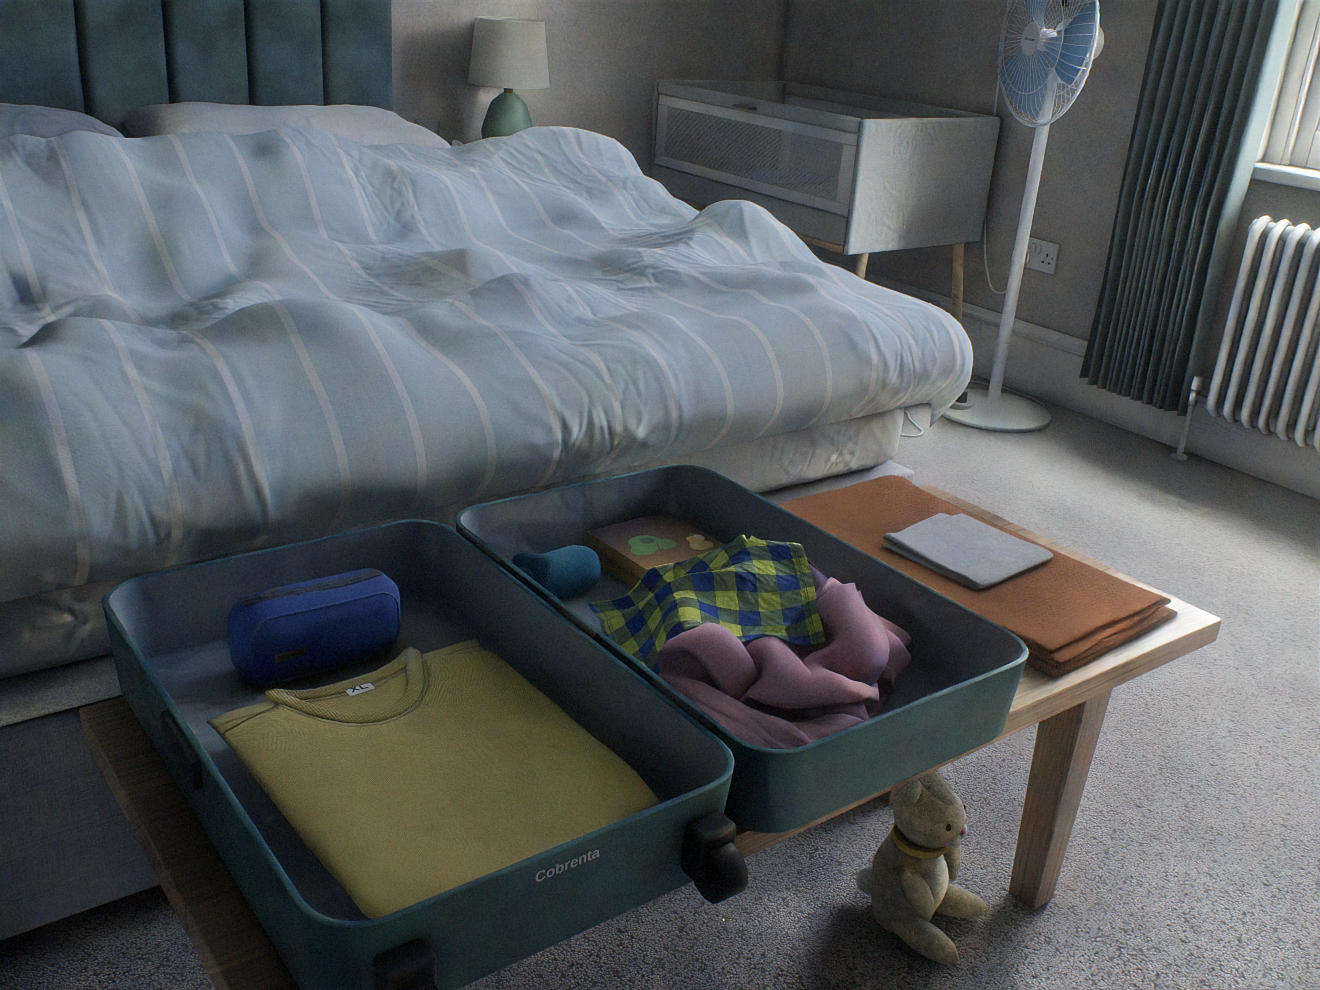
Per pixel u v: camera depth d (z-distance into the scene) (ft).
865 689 3.749
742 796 3.307
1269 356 9.904
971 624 4.017
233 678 3.881
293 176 6.433
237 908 3.023
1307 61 9.723
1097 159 11.150
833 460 6.374
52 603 4.204
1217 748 6.588
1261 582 8.522
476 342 5.047
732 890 3.017
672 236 7.107
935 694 3.533
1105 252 11.255
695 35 13.303
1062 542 8.915
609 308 5.772
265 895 2.808
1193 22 9.927
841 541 4.453
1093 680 4.338
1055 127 11.434
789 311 5.833
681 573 4.396
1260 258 9.846
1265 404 9.874
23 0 9.216
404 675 3.734
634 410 5.117
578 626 3.744
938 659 4.144
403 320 5.180
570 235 7.213
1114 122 10.951
